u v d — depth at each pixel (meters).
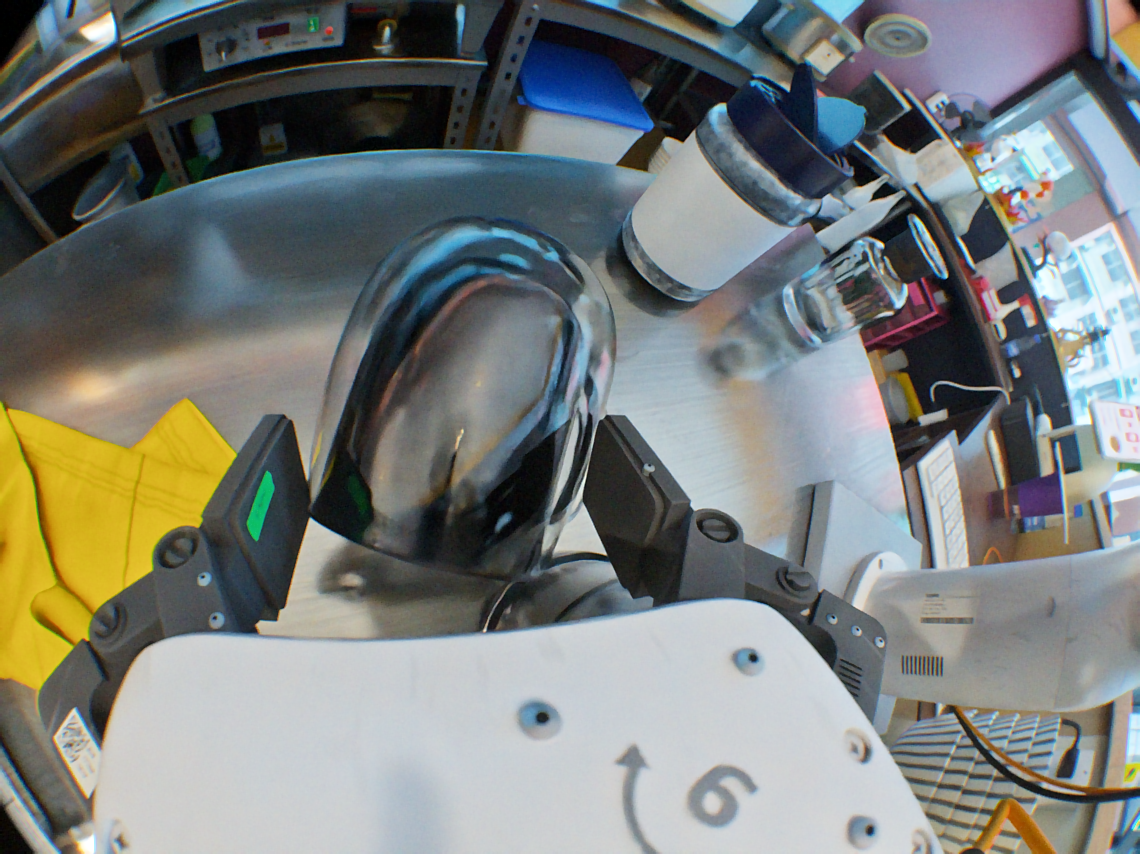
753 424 0.236
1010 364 1.134
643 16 0.401
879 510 0.286
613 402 0.198
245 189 0.138
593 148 0.747
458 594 0.149
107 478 0.084
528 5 0.350
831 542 0.221
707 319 0.241
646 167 0.989
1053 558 0.112
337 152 0.561
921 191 1.129
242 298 0.132
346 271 0.157
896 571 0.221
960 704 0.129
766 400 0.247
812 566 0.221
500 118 0.573
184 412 0.111
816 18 0.559
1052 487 0.376
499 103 0.537
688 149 0.157
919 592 0.181
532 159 0.218
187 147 0.584
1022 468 0.655
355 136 0.616
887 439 0.318
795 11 0.582
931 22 0.518
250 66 0.269
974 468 0.479
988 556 0.469
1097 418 0.408
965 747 0.143
